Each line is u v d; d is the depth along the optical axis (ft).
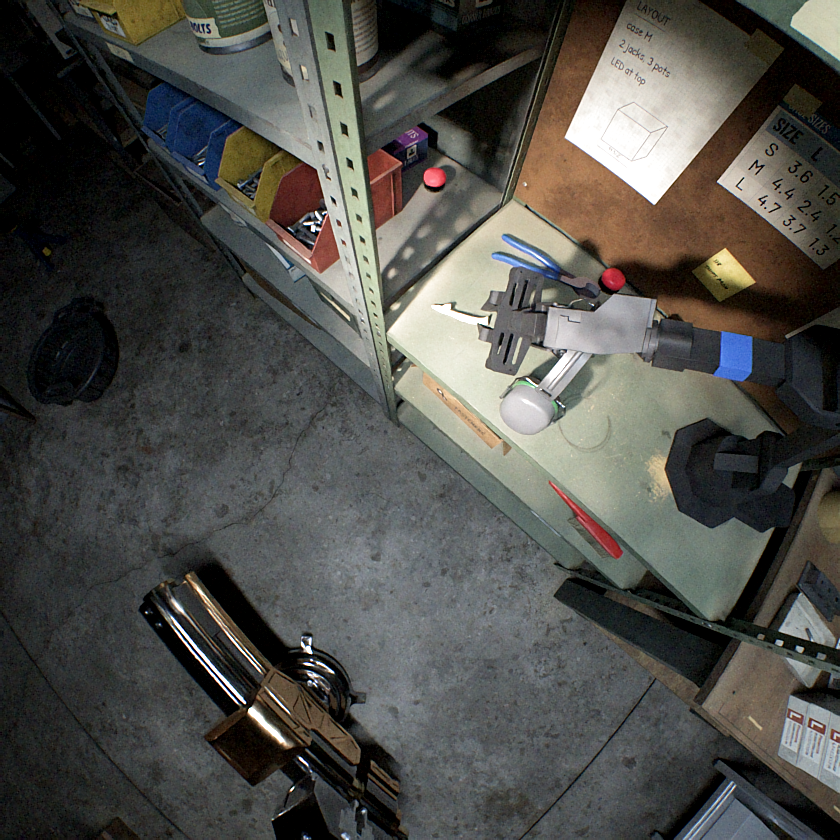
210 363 4.843
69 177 5.549
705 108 1.164
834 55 0.220
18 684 3.720
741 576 1.936
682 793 3.870
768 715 1.635
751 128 1.096
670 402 2.144
